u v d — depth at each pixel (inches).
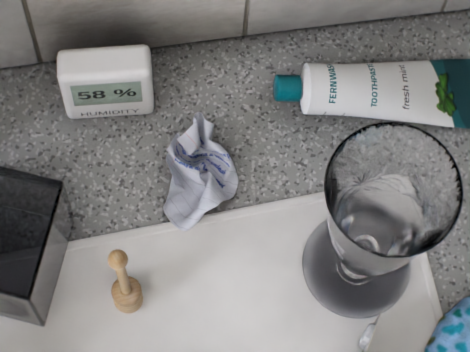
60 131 33.18
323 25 34.36
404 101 32.90
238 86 33.83
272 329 31.41
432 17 34.80
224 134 33.32
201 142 32.68
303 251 32.17
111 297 31.56
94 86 31.16
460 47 34.50
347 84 32.44
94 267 31.82
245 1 32.21
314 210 32.58
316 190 32.84
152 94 32.27
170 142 33.18
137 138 33.19
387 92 32.74
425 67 33.62
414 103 33.01
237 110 33.58
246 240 32.23
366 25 34.63
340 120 33.58
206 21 32.96
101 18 31.78
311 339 31.35
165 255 32.01
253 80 33.91
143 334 31.25
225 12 32.62
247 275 31.89
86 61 30.84
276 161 33.09
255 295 31.71
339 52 34.30
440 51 34.43
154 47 34.19
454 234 32.54
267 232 32.32
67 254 31.92
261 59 34.14
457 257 32.32
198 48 34.19
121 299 30.50
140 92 31.79
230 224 32.36
